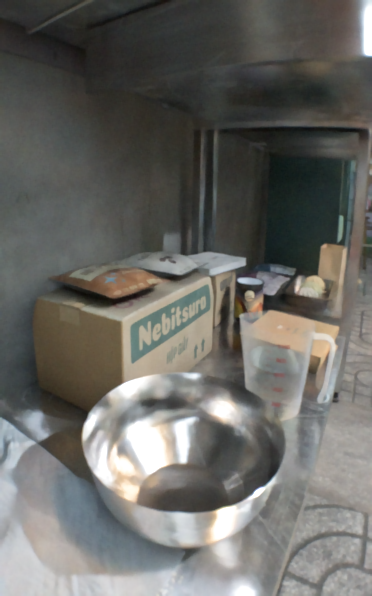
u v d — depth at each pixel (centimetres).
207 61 45.1
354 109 61.5
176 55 47.3
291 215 182.2
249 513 28.9
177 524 26.4
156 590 28.2
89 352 51.0
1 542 29.2
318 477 69.4
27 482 39.1
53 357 56.2
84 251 77.5
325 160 166.7
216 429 46.3
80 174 72.8
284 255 188.7
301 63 42.9
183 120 106.3
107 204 81.9
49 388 59.0
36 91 59.0
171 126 100.9
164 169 101.1
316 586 46.5
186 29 45.6
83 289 54.1
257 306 92.0
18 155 58.4
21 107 56.9
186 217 116.9
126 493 37.9
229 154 141.6
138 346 51.3
